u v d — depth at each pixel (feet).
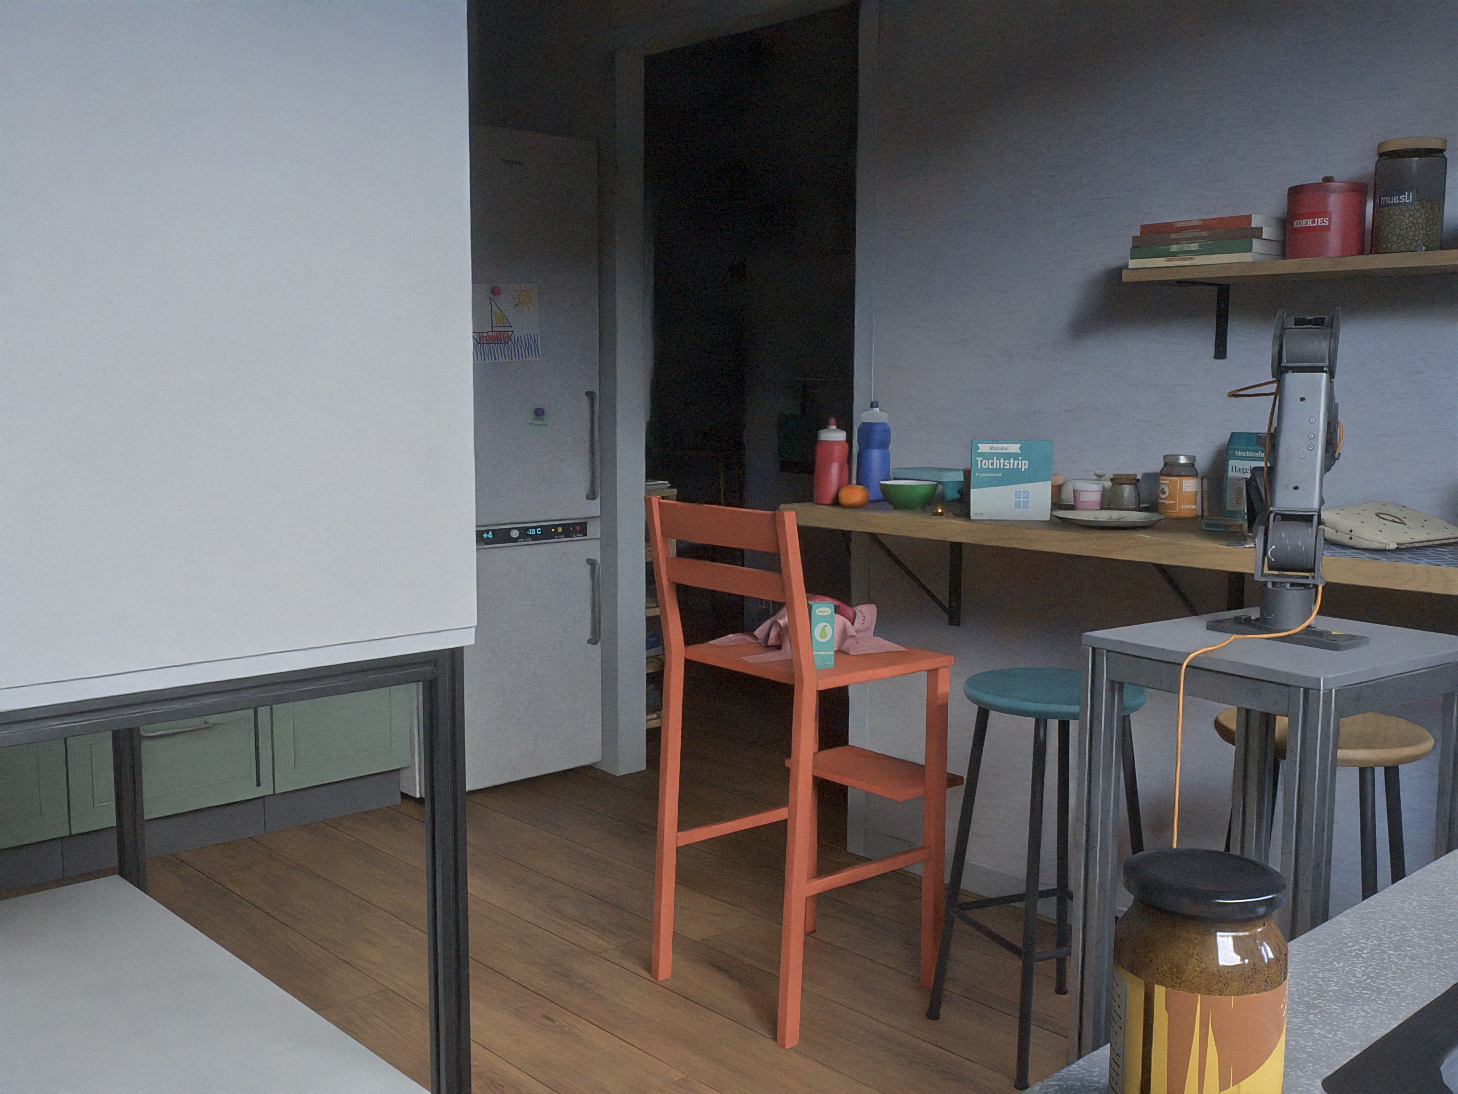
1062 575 10.115
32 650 4.832
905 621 11.216
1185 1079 1.610
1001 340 10.342
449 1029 6.177
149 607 5.086
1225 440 9.133
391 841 12.057
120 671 5.037
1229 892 1.596
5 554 4.747
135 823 8.967
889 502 9.477
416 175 5.645
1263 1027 1.605
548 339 13.220
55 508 4.841
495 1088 7.873
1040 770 7.890
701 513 8.586
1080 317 9.845
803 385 17.488
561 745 13.745
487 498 12.924
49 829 10.822
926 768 9.054
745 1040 8.457
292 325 5.353
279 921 10.293
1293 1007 2.057
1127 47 9.426
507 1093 7.819
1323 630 5.842
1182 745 9.525
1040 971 9.462
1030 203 10.071
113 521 4.974
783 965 8.342
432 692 6.020
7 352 4.696
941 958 8.677
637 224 13.619
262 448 5.317
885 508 9.624
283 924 10.219
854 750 9.976
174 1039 6.783
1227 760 9.294
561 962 9.575
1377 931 2.342
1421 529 7.564
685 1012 8.827
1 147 4.629
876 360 11.227
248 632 5.344
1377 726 7.345
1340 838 8.781
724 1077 8.008
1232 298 9.025
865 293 11.240
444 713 6.017
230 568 5.275
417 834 12.245
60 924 8.199
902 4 10.768
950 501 10.167
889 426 11.182
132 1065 6.525
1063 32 9.770
